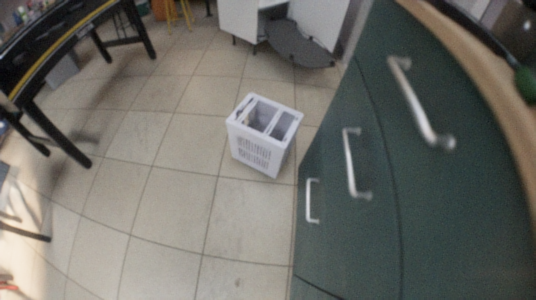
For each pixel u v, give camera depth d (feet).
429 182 0.481
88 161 3.178
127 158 3.369
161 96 4.221
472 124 0.311
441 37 0.364
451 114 0.396
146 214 2.839
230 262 2.517
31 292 1.627
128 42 4.485
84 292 2.002
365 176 0.947
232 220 2.842
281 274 2.425
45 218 2.572
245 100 2.657
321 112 3.962
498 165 0.215
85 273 2.189
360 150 1.041
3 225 1.282
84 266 2.251
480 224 0.242
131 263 2.407
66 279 2.044
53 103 4.392
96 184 3.064
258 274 2.430
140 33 4.165
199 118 3.854
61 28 1.234
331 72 4.725
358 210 0.961
